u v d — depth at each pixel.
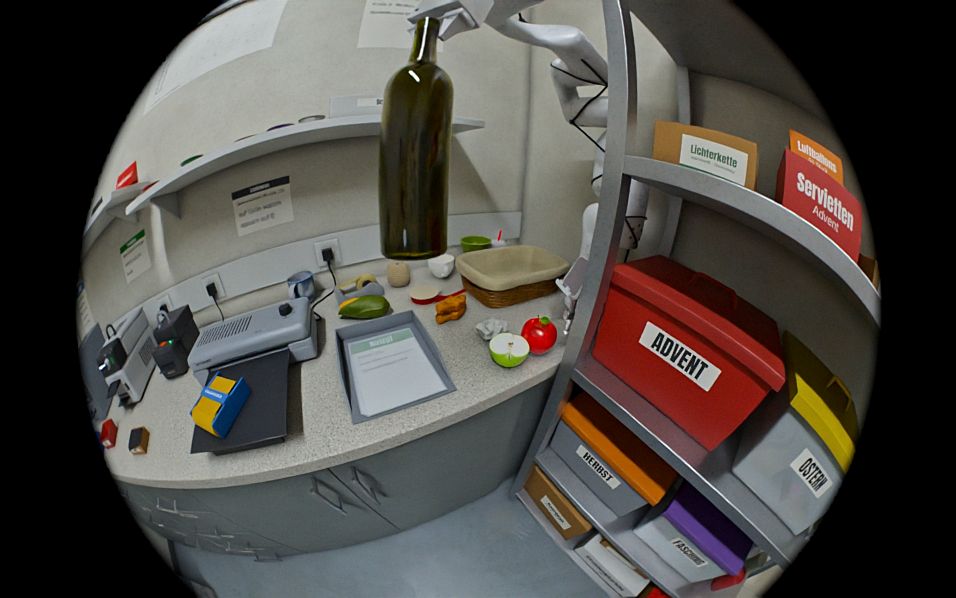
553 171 0.842
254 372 0.364
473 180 0.882
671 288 0.354
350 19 0.315
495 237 1.052
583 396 0.655
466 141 0.785
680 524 0.285
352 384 0.438
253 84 0.293
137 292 0.260
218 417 0.224
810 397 0.098
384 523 0.615
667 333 0.339
